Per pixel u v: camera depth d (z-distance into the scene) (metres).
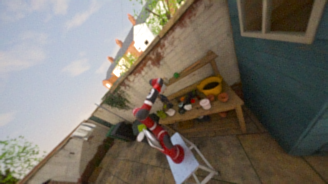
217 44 0.899
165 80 1.172
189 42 0.930
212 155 1.265
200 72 1.168
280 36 0.398
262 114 0.966
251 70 0.767
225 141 1.272
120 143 3.728
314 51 0.316
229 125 1.173
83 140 3.650
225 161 1.130
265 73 0.615
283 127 0.710
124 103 2.079
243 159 1.035
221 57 0.983
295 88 0.453
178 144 0.972
